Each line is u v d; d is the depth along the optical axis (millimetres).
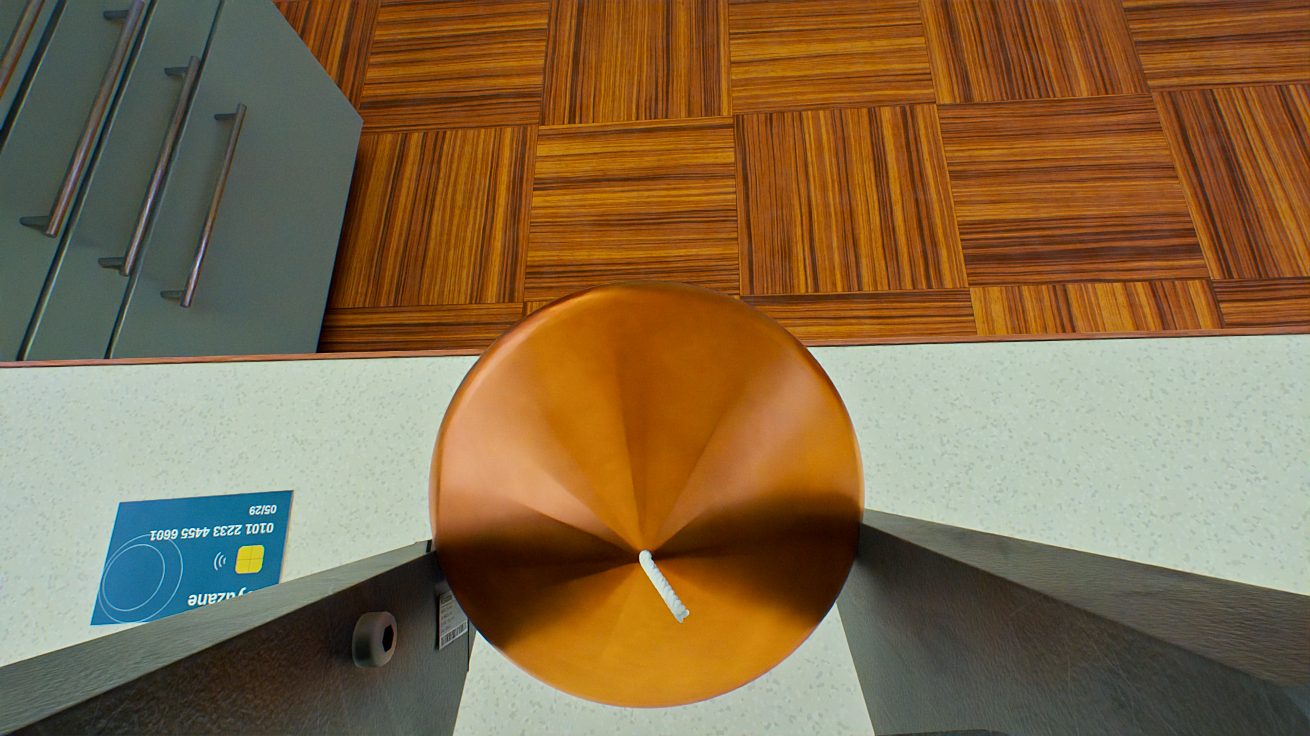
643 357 91
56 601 291
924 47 1478
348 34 1643
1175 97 1376
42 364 335
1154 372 286
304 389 318
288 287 1144
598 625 90
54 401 327
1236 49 1406
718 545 86
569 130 1479
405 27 1635
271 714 58
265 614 62
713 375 91
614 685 98
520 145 1476
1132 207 1296
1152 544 262
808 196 1367
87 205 780
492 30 1607
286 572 287
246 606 67
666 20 1571
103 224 800
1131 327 1211
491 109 1520
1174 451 274
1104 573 57
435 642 98
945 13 1507
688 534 84
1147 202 1297
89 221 782
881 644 93
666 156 1432
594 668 96
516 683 264
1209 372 284
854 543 100
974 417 286
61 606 290
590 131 1473
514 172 1451
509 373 94
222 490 303
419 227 1421
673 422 88
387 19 1650
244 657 55
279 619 60
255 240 1065
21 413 326
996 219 1312
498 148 1478
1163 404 281
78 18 775
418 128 1518
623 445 86
